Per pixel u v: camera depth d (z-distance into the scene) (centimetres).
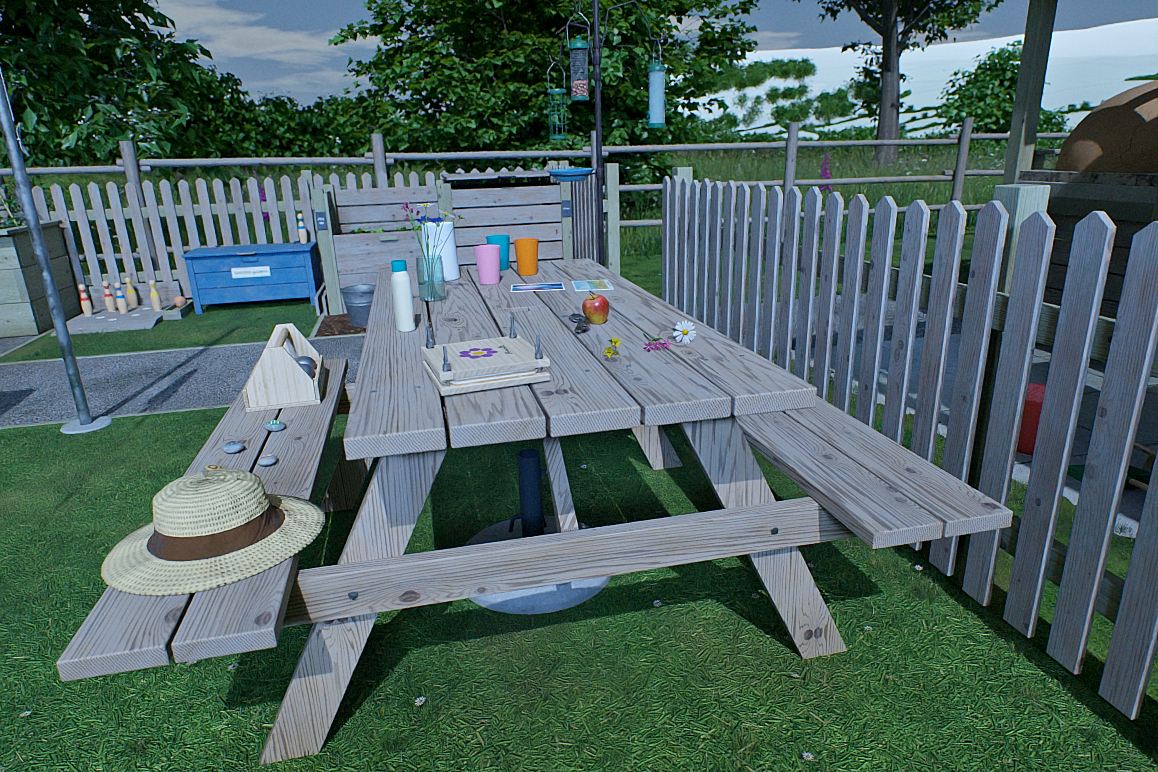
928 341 177.0
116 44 712.1
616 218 473.4
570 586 180.8
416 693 153.4
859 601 179.0
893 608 176.0
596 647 165.7
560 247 542.8
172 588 114.5
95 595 191.8
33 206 286.3
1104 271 130.9
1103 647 160.5
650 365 127.4
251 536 124.6
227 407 333.2
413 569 127.6
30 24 665.1
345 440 99.2
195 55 783.5
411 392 117.2
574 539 133.3
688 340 140.6
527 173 538.2
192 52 781.2
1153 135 319.1
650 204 980.4
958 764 131.8
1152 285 121.7
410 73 732.1
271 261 536.8
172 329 488.9
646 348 135.2
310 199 575.0
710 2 1007.2
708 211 301.1
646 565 138.5
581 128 857.6
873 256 194.8
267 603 111.1
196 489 122.8
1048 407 144.6
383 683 156.6
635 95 793.0
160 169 649.2
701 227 308.0
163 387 366.9
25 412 336.5
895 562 194.9
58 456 283.7
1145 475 229.2
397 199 581.8
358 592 126.6
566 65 849.1
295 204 570.4
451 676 158.0
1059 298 364.2
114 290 551.6
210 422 314.9
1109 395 131.4
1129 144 325.1
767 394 111.7
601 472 254.4
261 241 571.2
